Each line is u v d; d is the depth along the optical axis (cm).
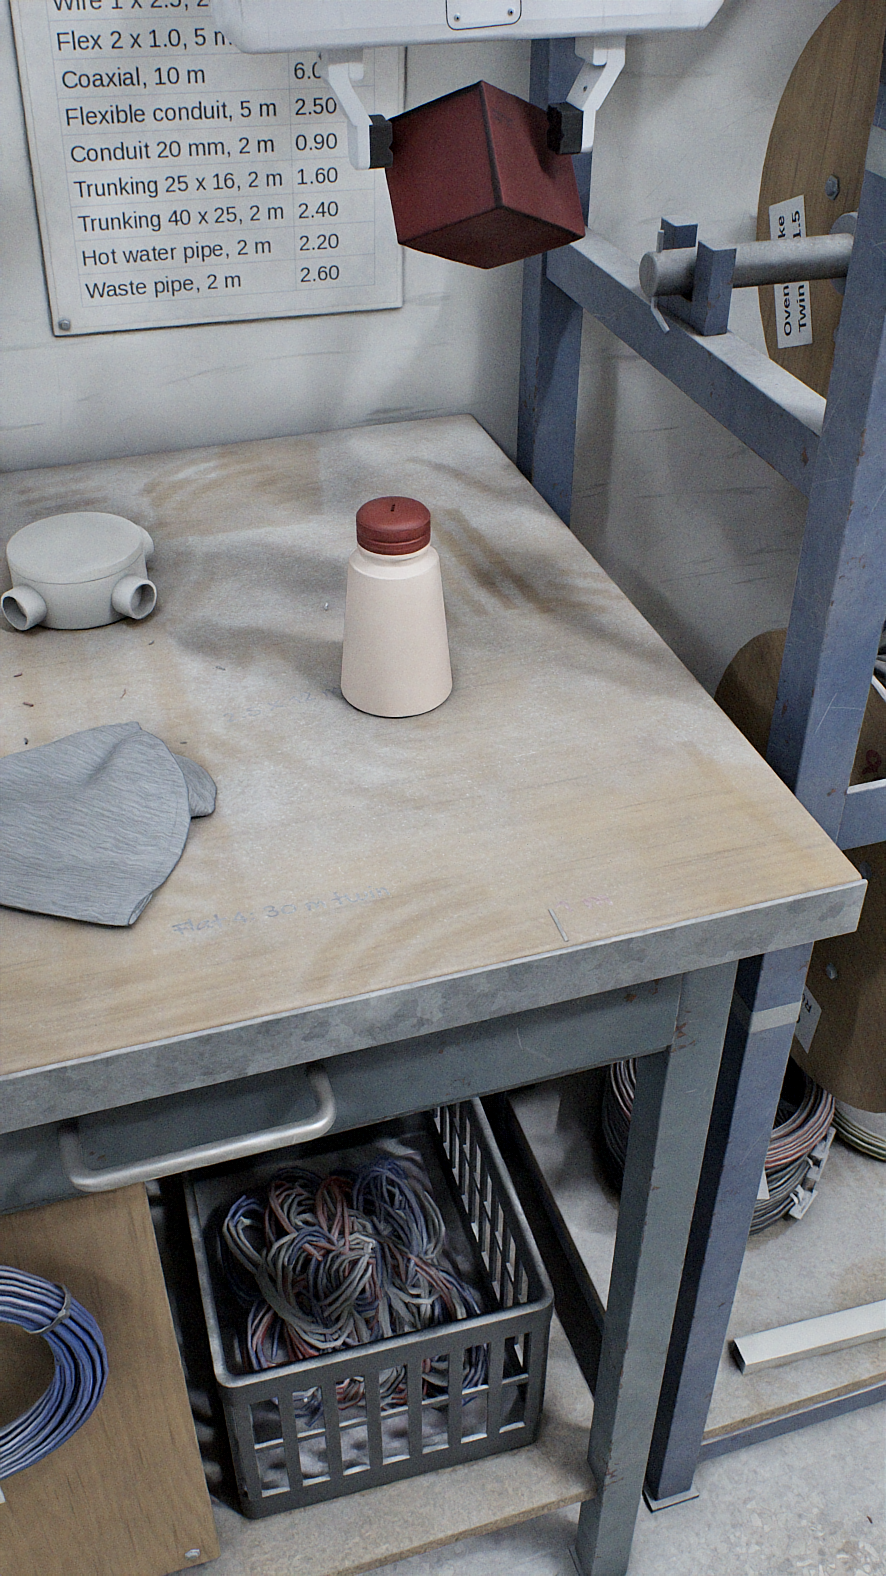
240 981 61.0
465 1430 115.3
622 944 63.7
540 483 109.4
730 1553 123.6
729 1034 92.4
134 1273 81.4
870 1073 112.8
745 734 122.9
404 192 58.0
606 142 101.5
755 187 107.0
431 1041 71.2
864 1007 111.8
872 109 82.3
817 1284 133.8
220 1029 59.1
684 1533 125.0
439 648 75.9
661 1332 98.4
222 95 91.5
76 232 93.6
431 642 75.2
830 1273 134.7
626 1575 121.7
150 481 100.2
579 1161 145.2
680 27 55.9
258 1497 107.6
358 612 74.2
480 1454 113.2
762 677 118.0
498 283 105.2
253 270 98.7
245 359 102.7
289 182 96.0
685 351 81.5
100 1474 92.5
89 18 86.6
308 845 68.3
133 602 84.7
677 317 83.0
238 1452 113.6
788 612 132.8
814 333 92.7
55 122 89.4
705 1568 122.6
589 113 57.7
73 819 67.6
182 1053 59.1
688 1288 108.5
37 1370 83.9
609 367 112.1
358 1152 137.6
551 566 90.4
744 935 66.0
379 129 55.8
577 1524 125.6
